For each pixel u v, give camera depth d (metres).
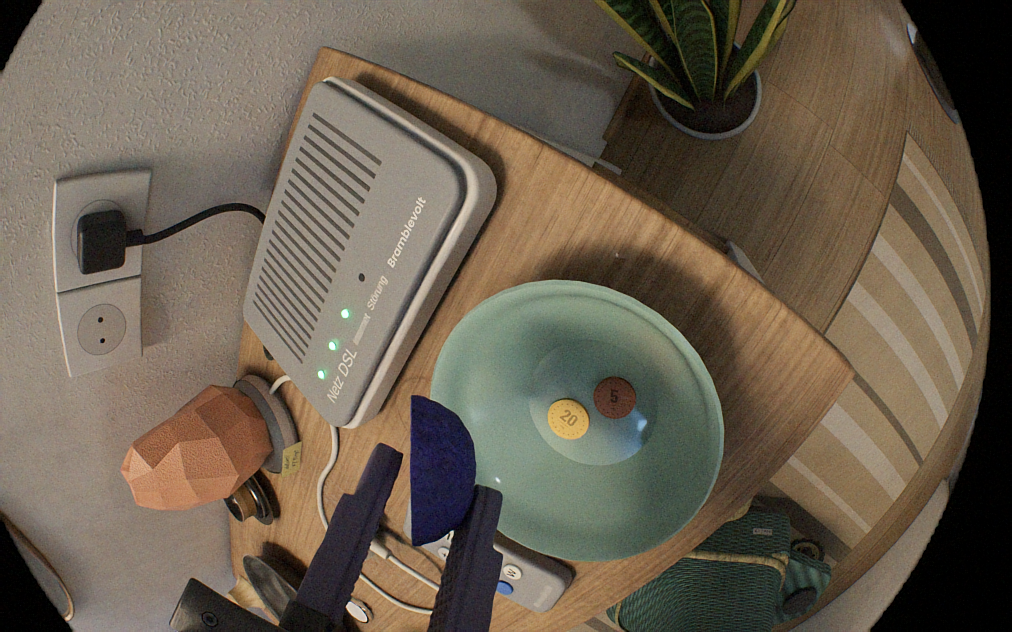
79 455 0.265
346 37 0.300
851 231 0.663
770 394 0.167
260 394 0.356
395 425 0.293
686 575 0.669
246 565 0.472
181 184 0.263
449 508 0.135
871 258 0.636
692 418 0.165
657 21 0.529
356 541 0.118
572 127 0.742
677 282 0.185
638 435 0.199
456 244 0.215
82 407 0.257
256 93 0.271
